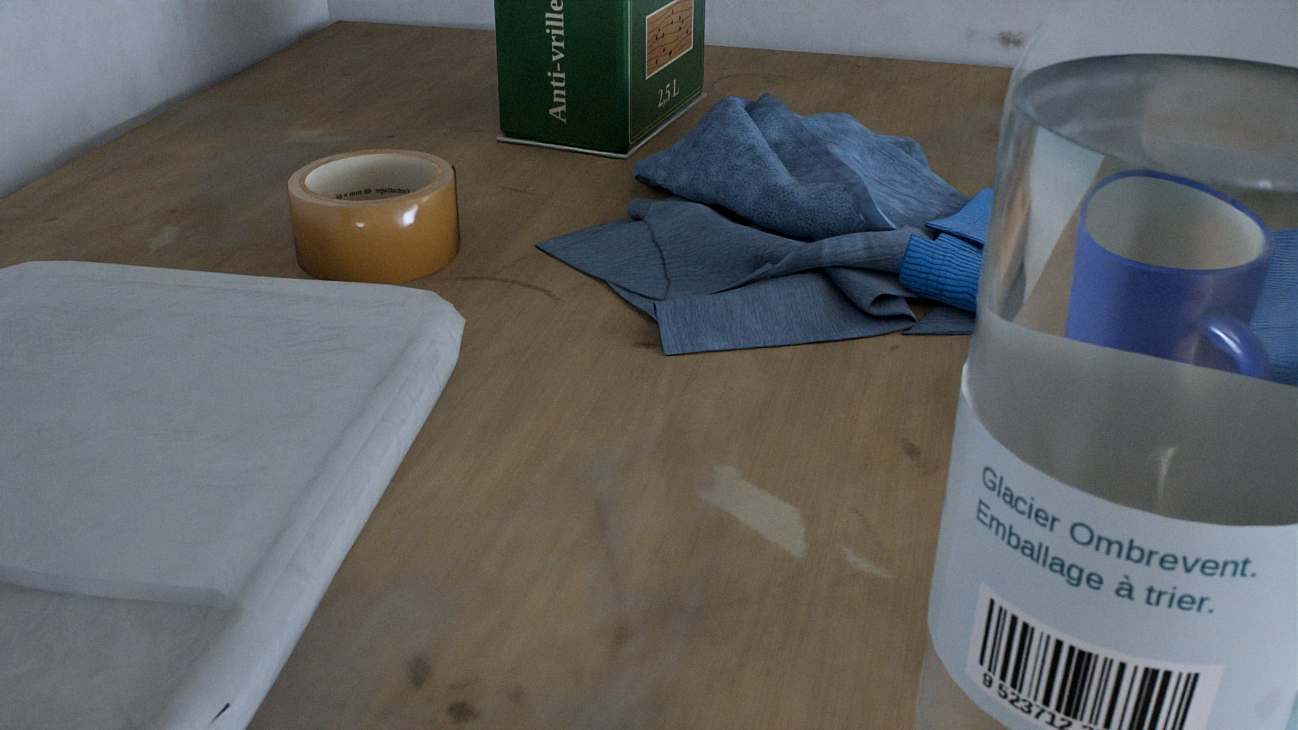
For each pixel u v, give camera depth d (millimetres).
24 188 856
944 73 1088
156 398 608
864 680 439
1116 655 248
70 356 645
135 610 471
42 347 654
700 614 470
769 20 1171
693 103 1002
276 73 1093
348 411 597
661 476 549
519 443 573
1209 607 237
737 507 529
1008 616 262
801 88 1048
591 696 432
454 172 742
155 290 713
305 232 714
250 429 583
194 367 635
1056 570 248
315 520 521
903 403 603
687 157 800
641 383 620
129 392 613
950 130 955
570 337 662
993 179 864
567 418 592
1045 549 249
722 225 711
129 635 459
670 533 513
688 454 565
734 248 703
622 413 595
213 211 817
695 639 458
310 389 615
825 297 683
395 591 481
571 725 420
